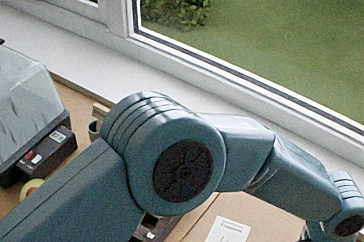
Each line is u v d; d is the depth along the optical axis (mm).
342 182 592
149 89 1190
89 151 422
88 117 1160
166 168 394
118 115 422
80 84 1201
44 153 1017
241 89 1118
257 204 1019
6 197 1022
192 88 1193
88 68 1237
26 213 406
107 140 428
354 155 1045
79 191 390
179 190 412
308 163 520
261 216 1002
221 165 424
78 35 1324
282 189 504
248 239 970
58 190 405
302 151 533
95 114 1052
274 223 992
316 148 1086
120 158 393
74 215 385
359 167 1056
